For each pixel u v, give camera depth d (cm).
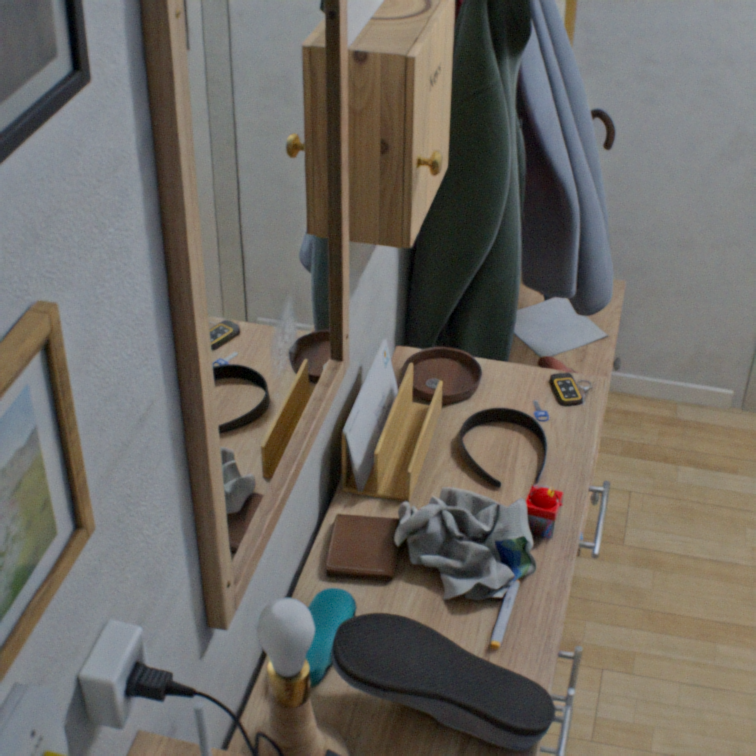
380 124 155.3
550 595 160.7
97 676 97.3
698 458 325.8
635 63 292.2
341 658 139.3
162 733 121.1
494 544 163.2
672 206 312.2
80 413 91.3
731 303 324.4
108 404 96.2
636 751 249.3
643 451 328.0
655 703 259.6
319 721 140.8
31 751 83.7
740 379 337.7
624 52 291.2
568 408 192.9
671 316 331.5
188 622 124.3
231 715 100.4
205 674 132.8
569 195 229.5
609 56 292.8
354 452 172.4
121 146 90.9
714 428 336.1
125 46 88.5
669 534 302.2
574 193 230.1
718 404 342.8
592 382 198.4
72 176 83.8
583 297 249.7
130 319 98.0
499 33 185.5
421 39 153.3
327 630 150.2
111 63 86.7
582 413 191.9
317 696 146.9
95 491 96.2
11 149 71.4
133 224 95.5
